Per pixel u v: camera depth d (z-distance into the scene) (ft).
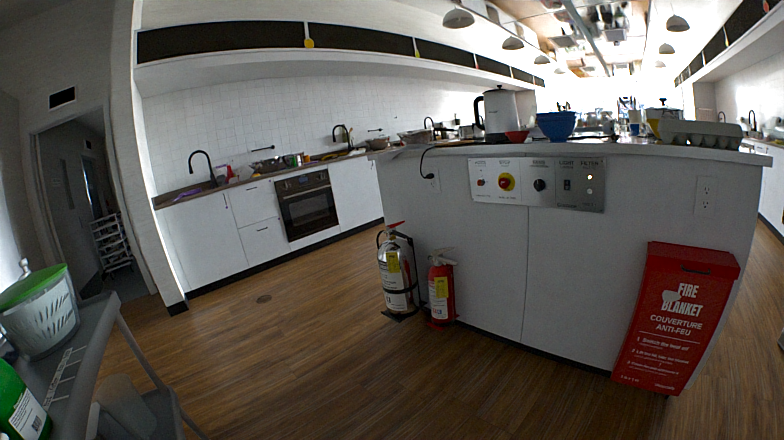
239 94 8.800
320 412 3.158
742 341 1.545
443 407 3.019
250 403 3.291
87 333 0.949
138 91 5.750
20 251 3.005
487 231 3.435
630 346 1.957
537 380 3.039
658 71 25.348
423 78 14.871
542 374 3.109
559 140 2.640
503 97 3.179
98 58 4.871
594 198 2.262
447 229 3.945
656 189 1.763
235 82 8.607
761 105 3.706
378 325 5.044
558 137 2.611
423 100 15.163
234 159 9.059
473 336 4.277
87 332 0.959
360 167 10.270
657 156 1.682
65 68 4.006
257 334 5.090
